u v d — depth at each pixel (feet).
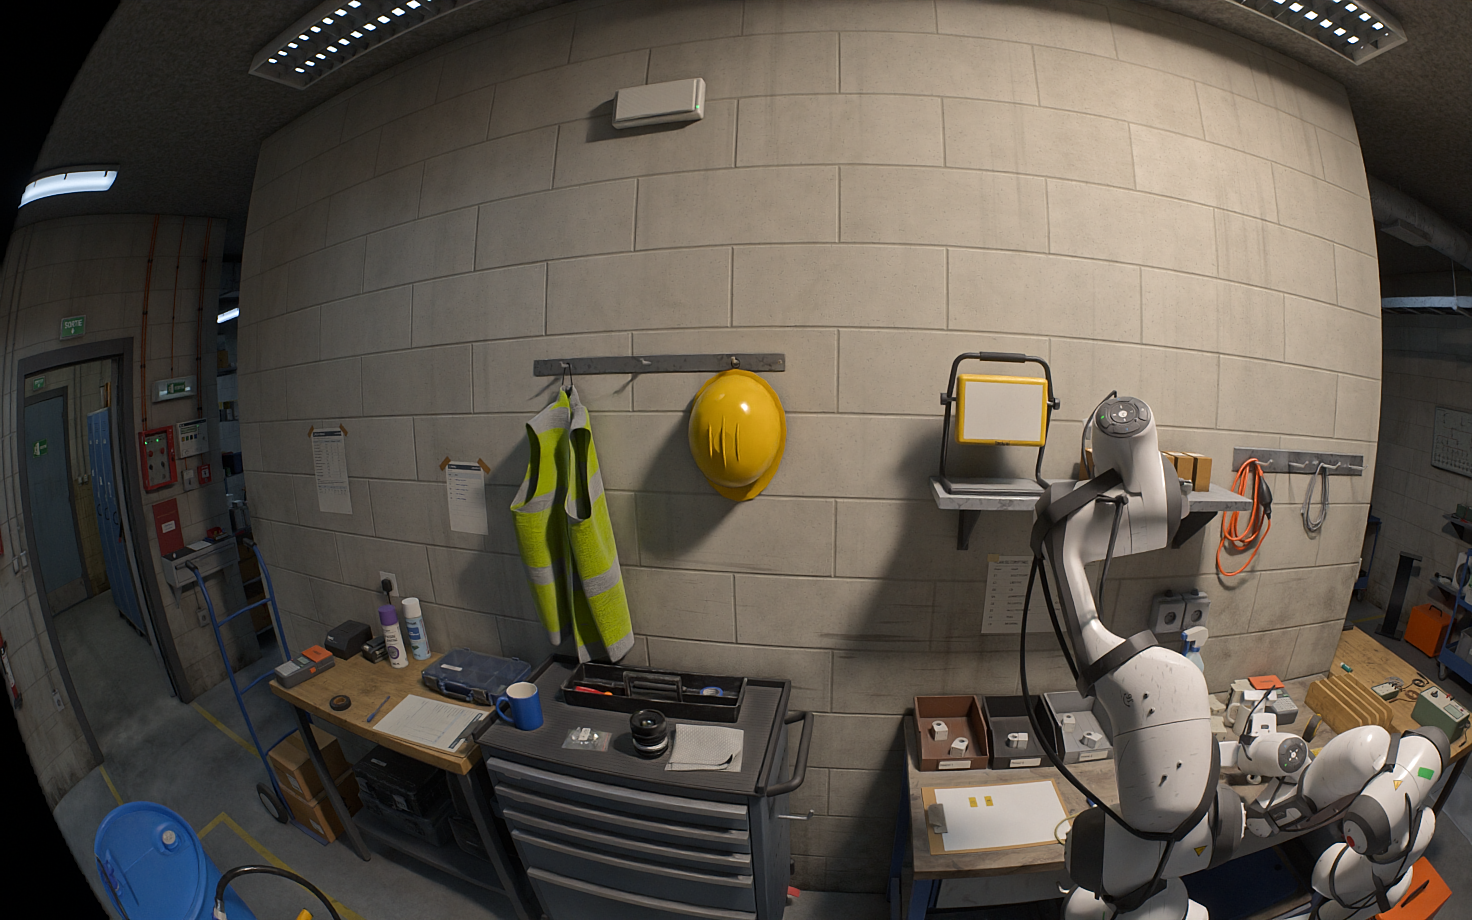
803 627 5.046
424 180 4.626
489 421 4.982
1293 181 3.892
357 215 4.743
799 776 3.909
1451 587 7.426
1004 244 4.357
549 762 3.746
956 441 4.247
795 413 4.736
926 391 4.618
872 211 4.405
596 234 4.609
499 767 3.750
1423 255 7.461
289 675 4.104
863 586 4.935
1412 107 2.969
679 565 5.045
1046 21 3.915
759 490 4.847
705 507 4.933
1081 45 3.928
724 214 4.502
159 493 5.828
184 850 1.318
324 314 4.975
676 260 4.599
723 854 3.747
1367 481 4.307
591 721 4.307
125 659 5.683
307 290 4.948
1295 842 4.775
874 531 4.846
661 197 4.513
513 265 4.712
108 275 3.673
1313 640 4.654
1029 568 4.788
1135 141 4.059
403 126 4.531
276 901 3.187
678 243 4.573
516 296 4.759
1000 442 4.184
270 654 8.668
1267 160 3.897
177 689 5.685
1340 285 4.012
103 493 6.183
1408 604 9.583
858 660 5.059
